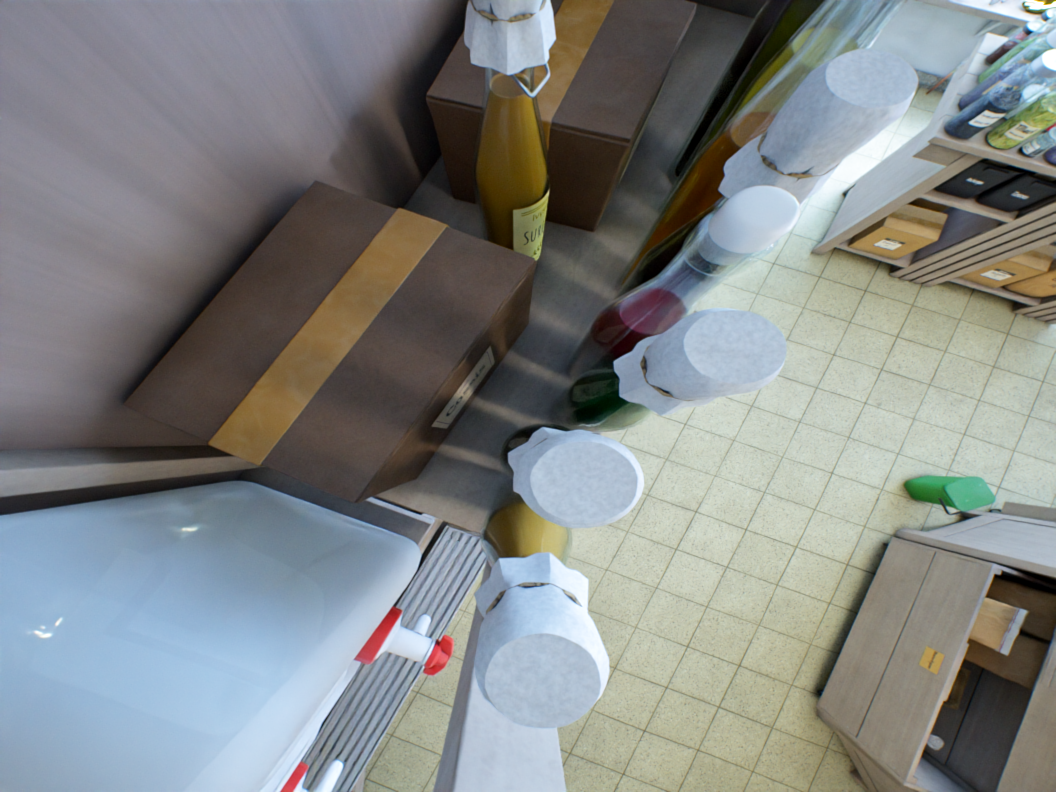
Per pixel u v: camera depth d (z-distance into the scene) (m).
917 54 2.065
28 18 0.144
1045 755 1.102
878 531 1.820
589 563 1.813
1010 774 1.139
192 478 0.359
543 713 0.093
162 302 0.246
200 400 0.244
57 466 0.215
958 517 1.826
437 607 0.638
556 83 0.293
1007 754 1.320
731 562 1.806
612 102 0.291
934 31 1.957
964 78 1.327
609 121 0.288
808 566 1.800
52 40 0.152
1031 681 1.294
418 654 0.334
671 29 0.300
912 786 1.268
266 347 0.249
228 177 0.240
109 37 0.165
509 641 0.096
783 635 1.755
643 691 1.726
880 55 0.121
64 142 0.169
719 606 1.777
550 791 0.117
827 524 1.828
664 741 1.694
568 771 1.680
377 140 0.335
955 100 1.314
